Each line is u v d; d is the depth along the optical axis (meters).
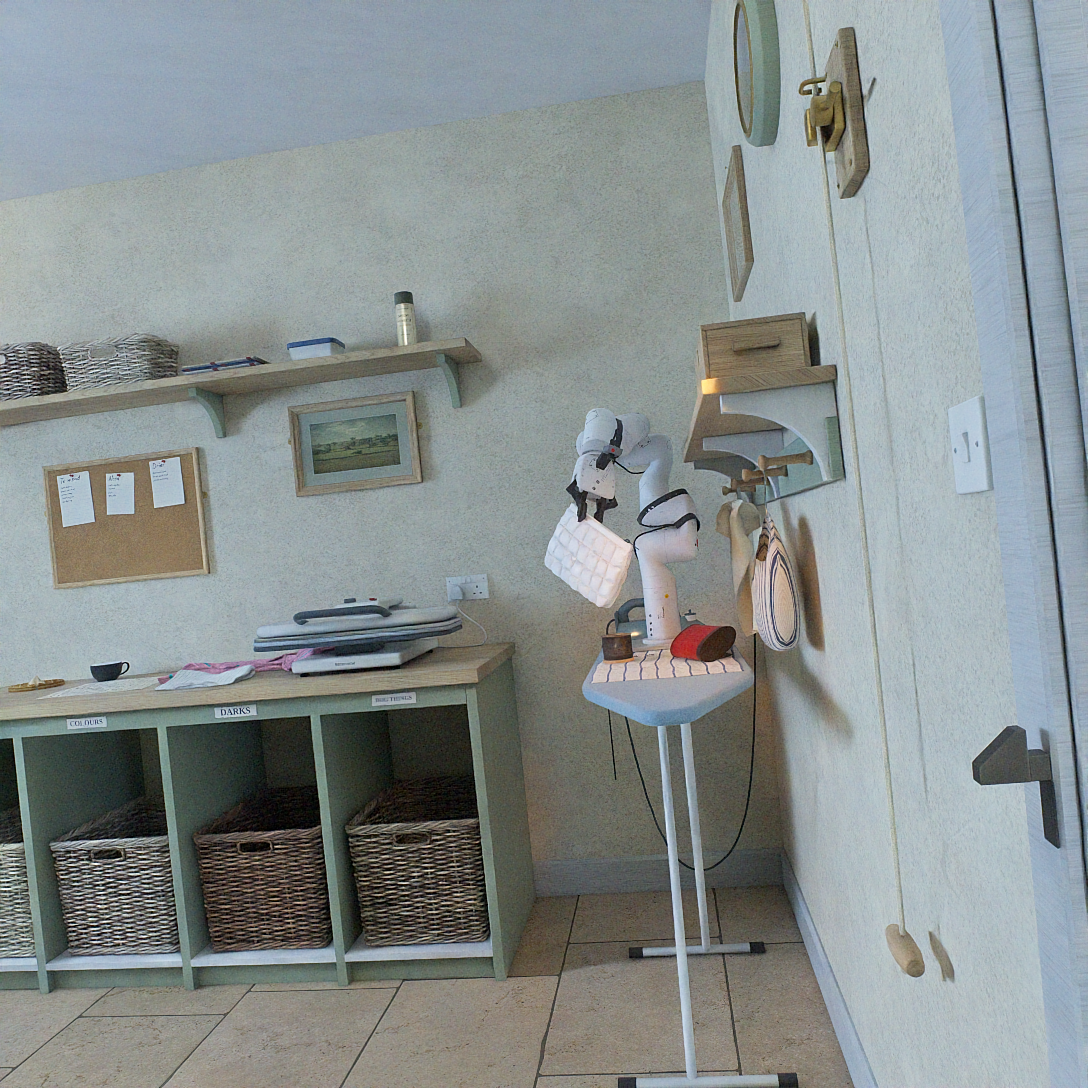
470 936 2.519
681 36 2.687
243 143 3.075
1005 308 0.687
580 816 3.033
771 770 2.948
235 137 3.027
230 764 2.936
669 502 2.515
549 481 3.040
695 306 2.972
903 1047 1.396
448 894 2.526
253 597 3.183
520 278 3.049
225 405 3.193
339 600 3.141
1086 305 0.657
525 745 3.057
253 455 3.180
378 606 2.556
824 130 1.143
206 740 2.803
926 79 0.854
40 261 3.287
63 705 2.599
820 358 1.520
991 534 0.813
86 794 2.916
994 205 0.687
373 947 2.554
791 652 2.283
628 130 2.997
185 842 2.624
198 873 2.675
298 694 2.503
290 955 2.553
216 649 3.203
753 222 2.161
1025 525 0.690
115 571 3.241
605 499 2.115
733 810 2.965
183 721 2.581
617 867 3.003
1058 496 0.672
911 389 1.014
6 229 3.305
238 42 2.487
